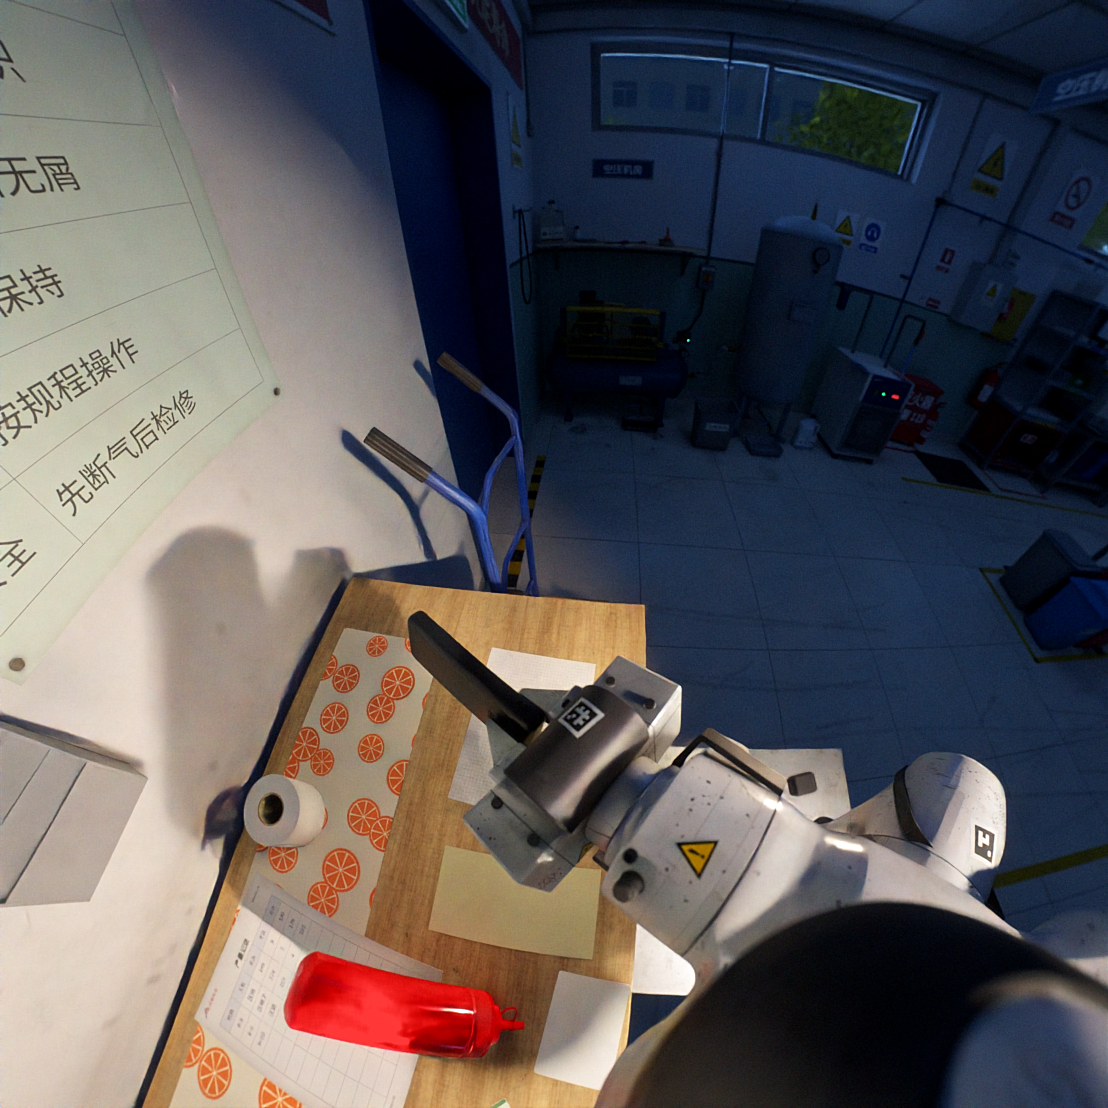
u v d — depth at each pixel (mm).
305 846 360
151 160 190
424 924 310
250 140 285
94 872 163
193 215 256
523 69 1308
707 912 94
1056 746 873
